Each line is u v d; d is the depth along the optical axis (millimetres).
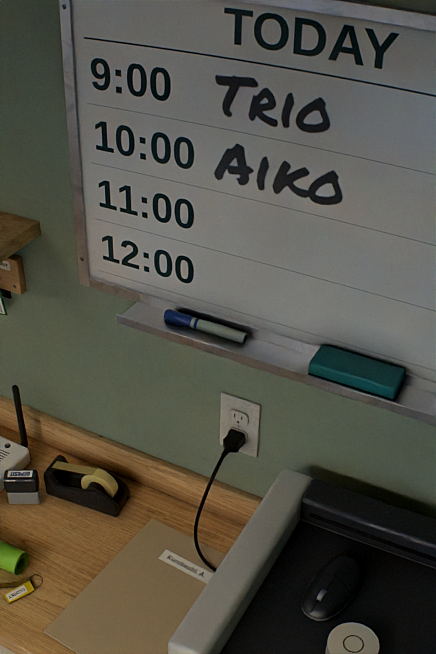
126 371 1372
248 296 1152
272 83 962
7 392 1573
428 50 852
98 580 1299
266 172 1032
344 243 1033
